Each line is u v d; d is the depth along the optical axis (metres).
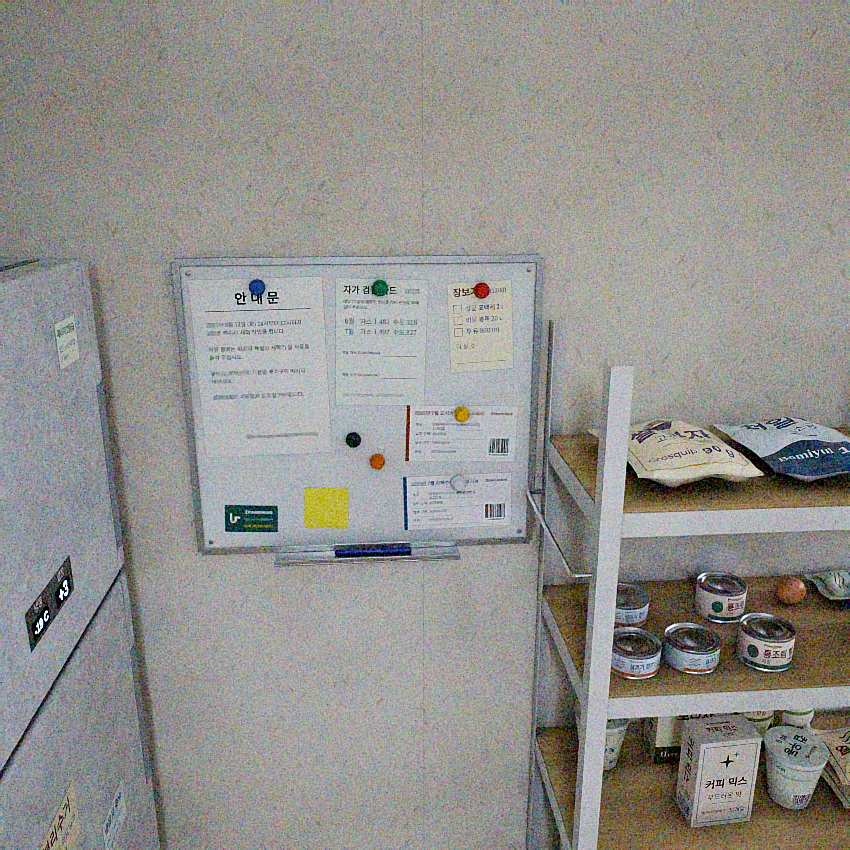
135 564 1.425
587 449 1.325
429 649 1.523
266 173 1.249
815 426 1.279
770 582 1.493
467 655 1.534
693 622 1.362
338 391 1.350
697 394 1.413
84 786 1.099
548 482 1.428
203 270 1.275
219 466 1.373
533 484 1.425
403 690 1.545
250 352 1.319
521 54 1.227
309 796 1.601
